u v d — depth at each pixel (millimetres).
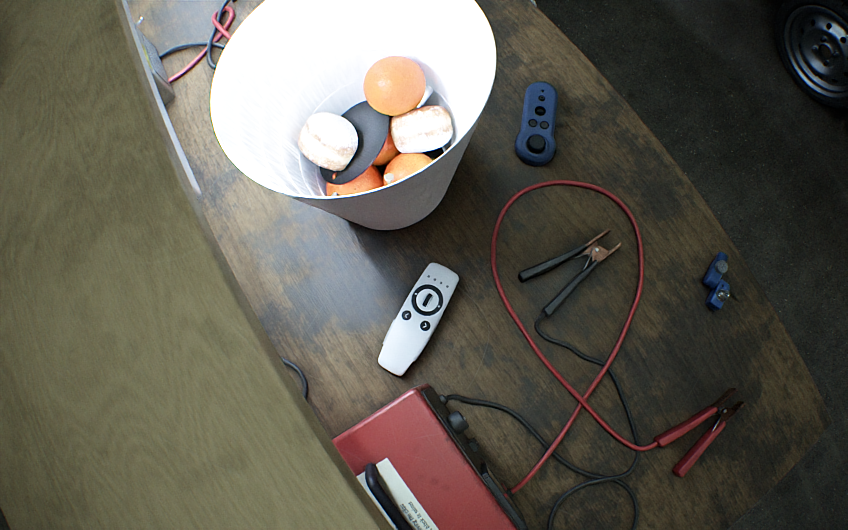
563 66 721
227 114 447
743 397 628
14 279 211
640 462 620
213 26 763
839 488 1399
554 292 663
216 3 774
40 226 215
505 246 675
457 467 471
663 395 635
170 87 730
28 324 206
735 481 608
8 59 243
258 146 500
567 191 686
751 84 1685
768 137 1643
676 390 635
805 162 1623
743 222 1588
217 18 746
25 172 223
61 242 213
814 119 1655
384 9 510
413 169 599
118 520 187
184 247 209
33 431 195
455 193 690
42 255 212
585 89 713
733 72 1695
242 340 201
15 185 222
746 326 645
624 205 674
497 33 735
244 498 189
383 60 550
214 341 201
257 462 192
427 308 639
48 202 218
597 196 684
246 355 200
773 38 1728
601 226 676
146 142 220
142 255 209
